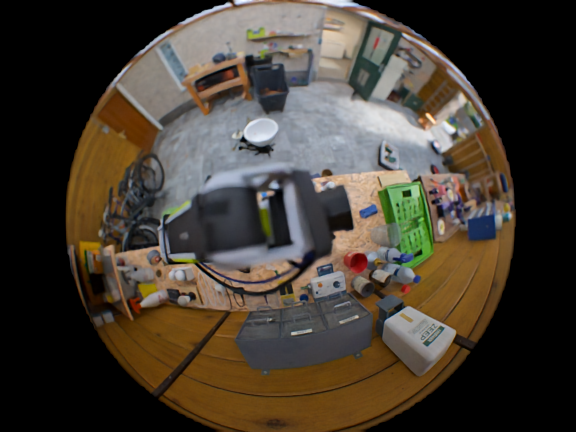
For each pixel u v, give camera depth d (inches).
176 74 32.13
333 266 23.26
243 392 4.11
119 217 20.43
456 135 68.84
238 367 7.76
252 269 23.16
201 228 3.06
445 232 26.31
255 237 3.80
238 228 3.58
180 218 5.19
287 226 6.02
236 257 3.37
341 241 23.85
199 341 11.28
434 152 71.72
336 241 23.85
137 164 36.17
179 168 66.68
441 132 79.83
